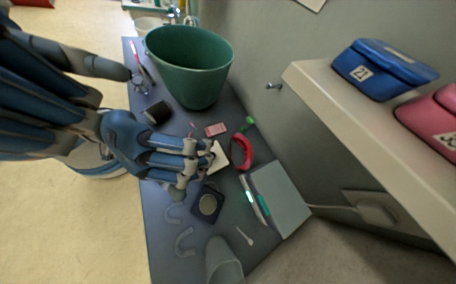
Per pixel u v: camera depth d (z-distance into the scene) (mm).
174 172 191
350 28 193
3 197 775
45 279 653
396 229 210
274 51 331
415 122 96
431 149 94
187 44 432
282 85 341
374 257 212
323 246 272
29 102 84
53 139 99
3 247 678
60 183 866
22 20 1644
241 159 433
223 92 598
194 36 415
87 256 722
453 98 81
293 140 365
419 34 144
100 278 691
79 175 911
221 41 396
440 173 81
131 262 744
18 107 83
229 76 609
